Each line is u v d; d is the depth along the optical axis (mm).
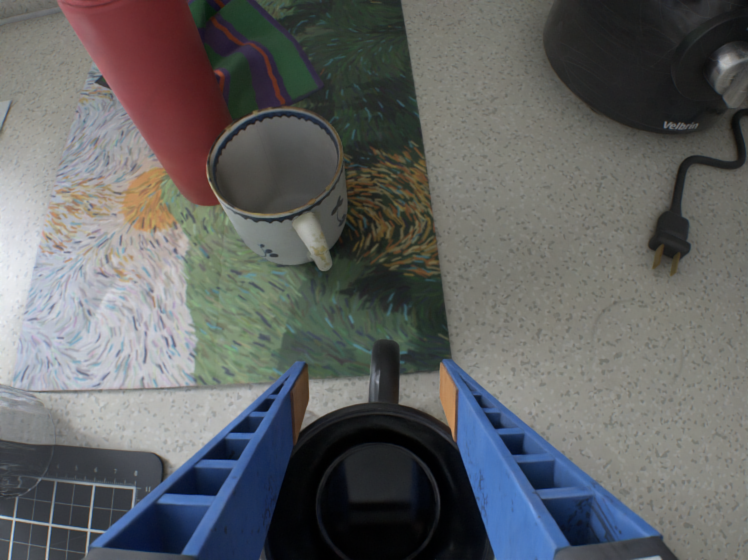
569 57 326
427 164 326
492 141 335
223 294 284
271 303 282
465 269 294
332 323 277
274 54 355
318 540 222
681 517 234
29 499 231
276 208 298
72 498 232
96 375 263
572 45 319
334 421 159
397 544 224
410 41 377
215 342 272
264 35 367
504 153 330
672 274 284
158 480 238
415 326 277
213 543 72
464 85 357
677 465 245
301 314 279
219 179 237
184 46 204
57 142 336
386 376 180
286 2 397
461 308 284
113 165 325
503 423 125
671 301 286
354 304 282
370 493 233
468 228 306
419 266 292
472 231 305
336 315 279
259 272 290
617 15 273
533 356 272
